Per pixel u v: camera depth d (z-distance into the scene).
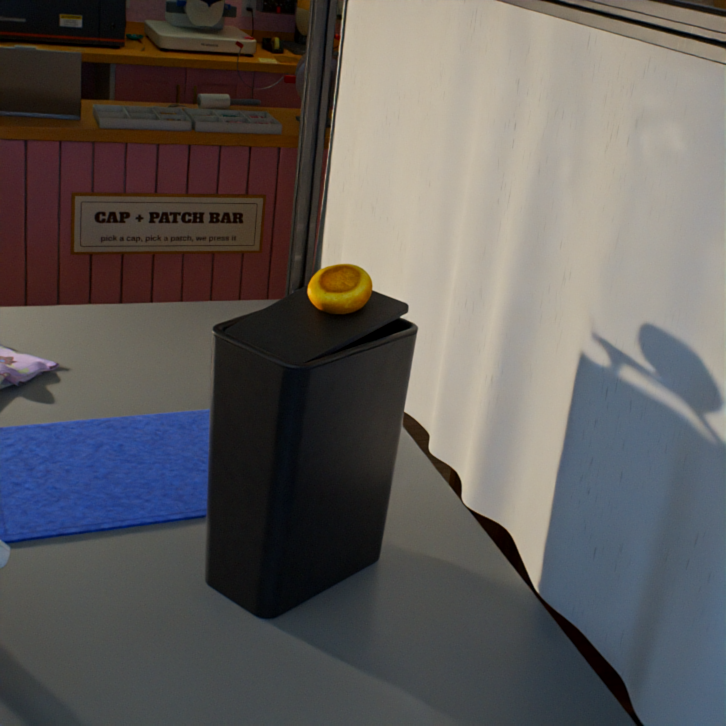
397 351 1.224
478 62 1.492
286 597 1.223
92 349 1.844
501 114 1.409
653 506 1.138
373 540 1.324
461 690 1.145
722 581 1.013
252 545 1.198
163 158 3.348
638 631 1.162
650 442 1.134
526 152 1.346
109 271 3.411
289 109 3.867
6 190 3.213
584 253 1.243
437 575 1.337
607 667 1.621
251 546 1.200
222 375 1.173
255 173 3.471
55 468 1.462
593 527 1.227
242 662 1.147
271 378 1.125
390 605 1.269
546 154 1.309
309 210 2.094
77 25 4.601
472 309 1.509
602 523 1.213
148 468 1.490
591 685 1.177
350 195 1.943
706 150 1.034
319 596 1.270
